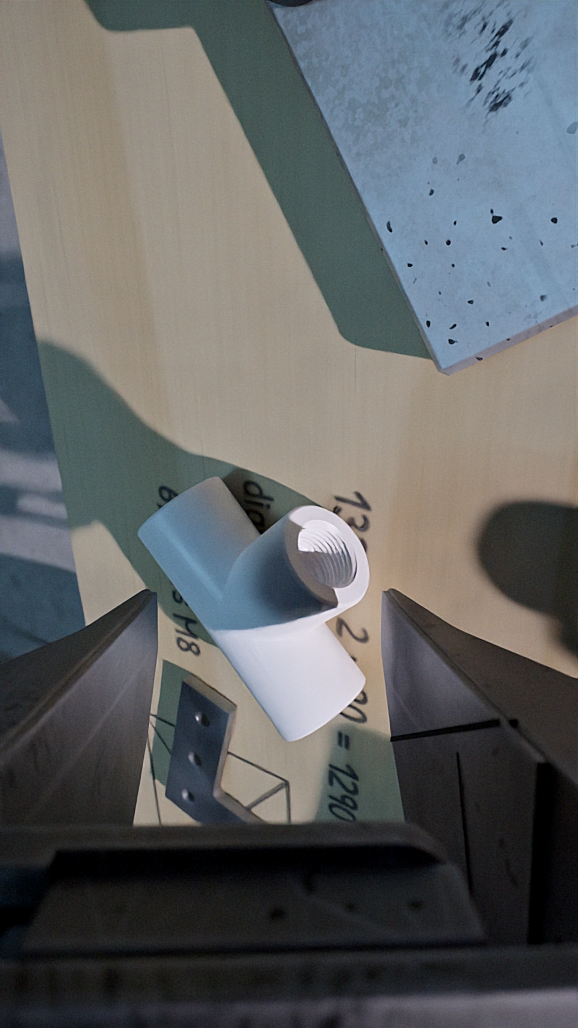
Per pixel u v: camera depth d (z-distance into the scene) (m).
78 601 1.926
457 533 0.148
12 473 1.880
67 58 0.159
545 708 0.075
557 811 0.062
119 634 0.102
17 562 2.034
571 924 0.059
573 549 0.135
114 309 0.180
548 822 0.064
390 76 0.112
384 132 0.115
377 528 0.159
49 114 0.168
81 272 0.182
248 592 0.153
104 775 0.095
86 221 0.174
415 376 0.140
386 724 0.179
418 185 0.116
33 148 0.175
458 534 0.148
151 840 0.050
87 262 0.179
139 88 0.151
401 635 0.114
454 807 0.087
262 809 0.223
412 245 0.120
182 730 0.224
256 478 0.174
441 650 0.096
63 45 0.158
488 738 0.076
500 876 0.072
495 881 0.074
